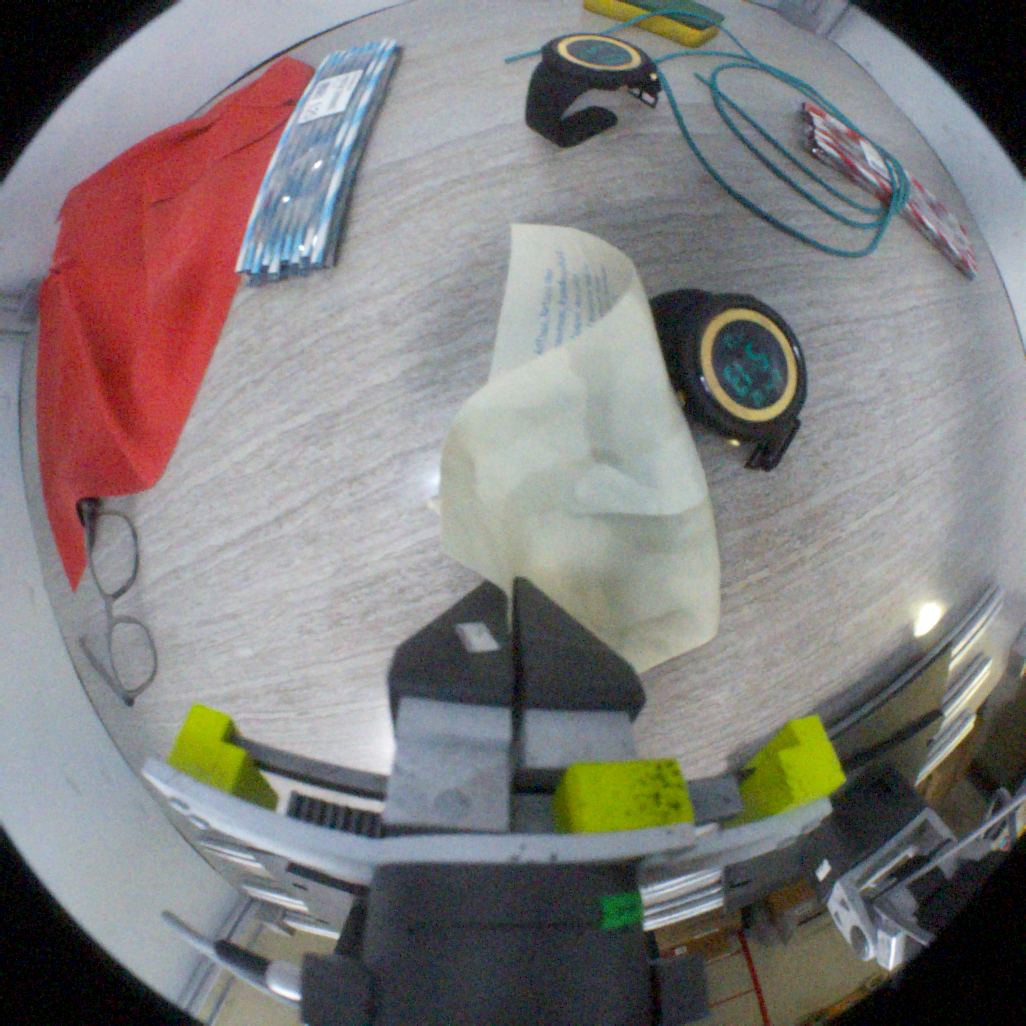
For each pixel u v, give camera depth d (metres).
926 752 0.156
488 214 0.167
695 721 0.194
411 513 0.187
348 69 0.137
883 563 0.177
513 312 0.172
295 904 0.225
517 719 0.090
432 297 0.174
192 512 0.194
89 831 0.122
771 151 0.149
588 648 0.101
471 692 0.080
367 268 0.173
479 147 0.162
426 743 0.075
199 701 0.213
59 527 0.207
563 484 0.146
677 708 0.193
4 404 0.172
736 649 0.187
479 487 0.130
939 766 0.542
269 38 0.117
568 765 0.071
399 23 0.141
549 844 0.051
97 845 0.119
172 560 0.199
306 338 0.179
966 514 0.168
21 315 0.153
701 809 0.068
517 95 0.154
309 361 0.180
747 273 0.164
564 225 0.166
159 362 0.172
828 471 0.173
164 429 0.188
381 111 0.159
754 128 0.147
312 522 0.190
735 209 0.159
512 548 0.144
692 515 0.146
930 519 0.171
